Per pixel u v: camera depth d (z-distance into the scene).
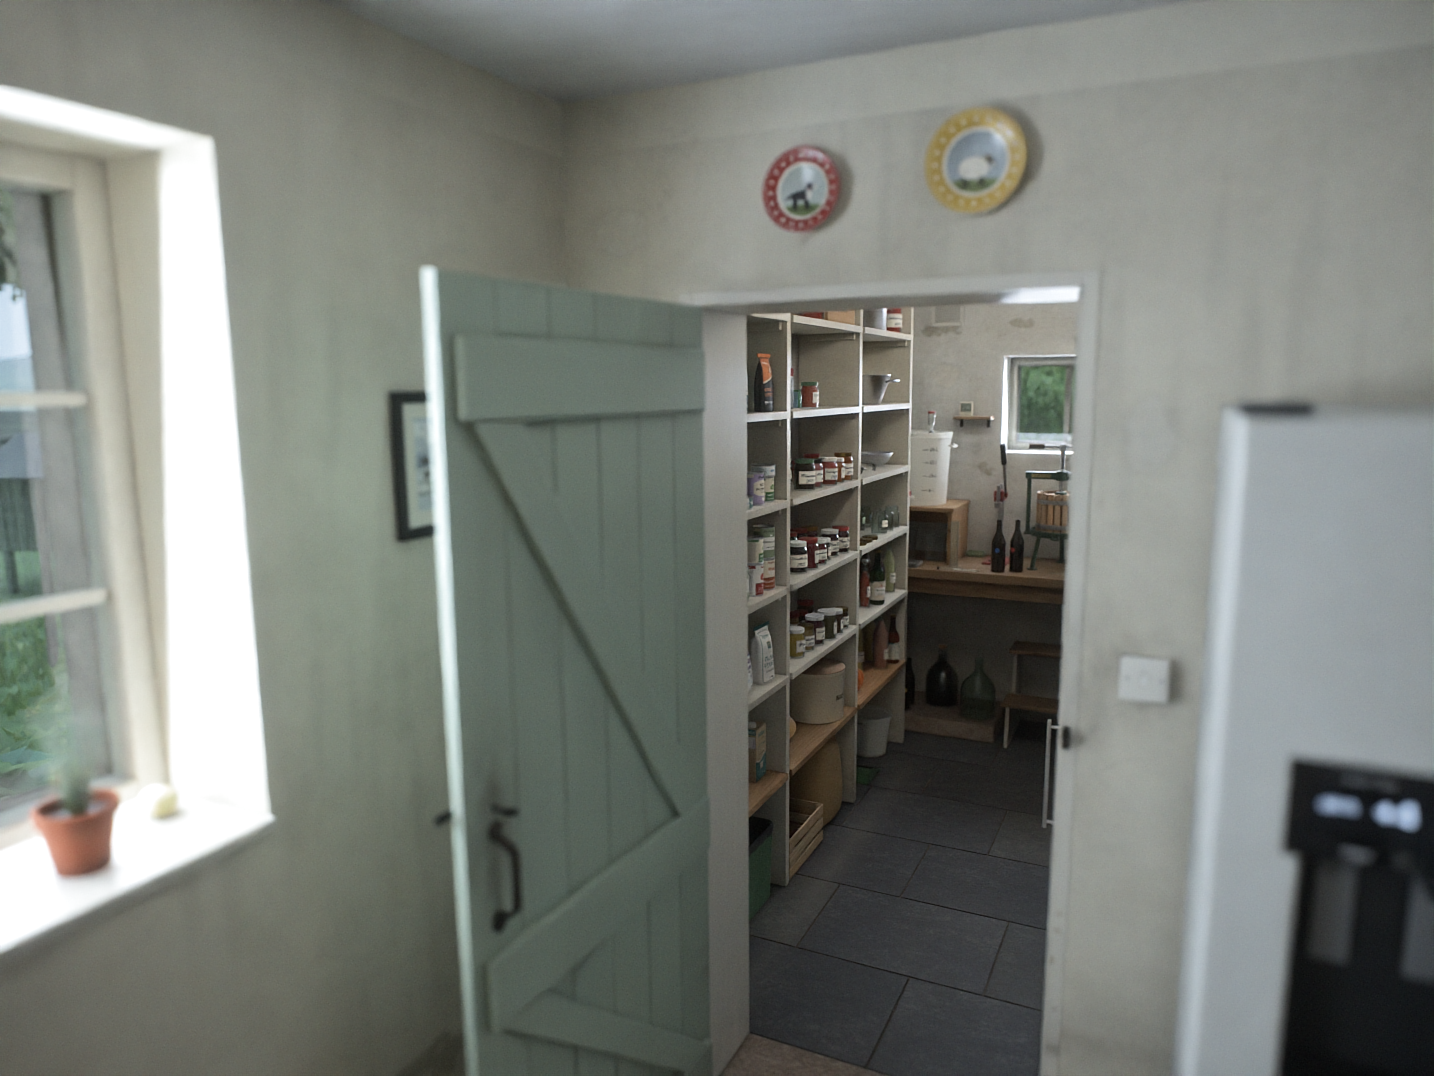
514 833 1.646
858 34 1.789
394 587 1.837
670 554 2.049
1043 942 3.137
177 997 1.475
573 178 2.230
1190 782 1.823
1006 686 5.256
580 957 1.808
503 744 1.605
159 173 1.506
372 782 1.818
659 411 1.931
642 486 1.934
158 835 1.533
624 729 1.933
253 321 1.526
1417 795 0.980
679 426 2.047
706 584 2.295
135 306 1.577
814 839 3.769
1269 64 1.606
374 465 1.774
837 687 3.939
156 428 1.597
